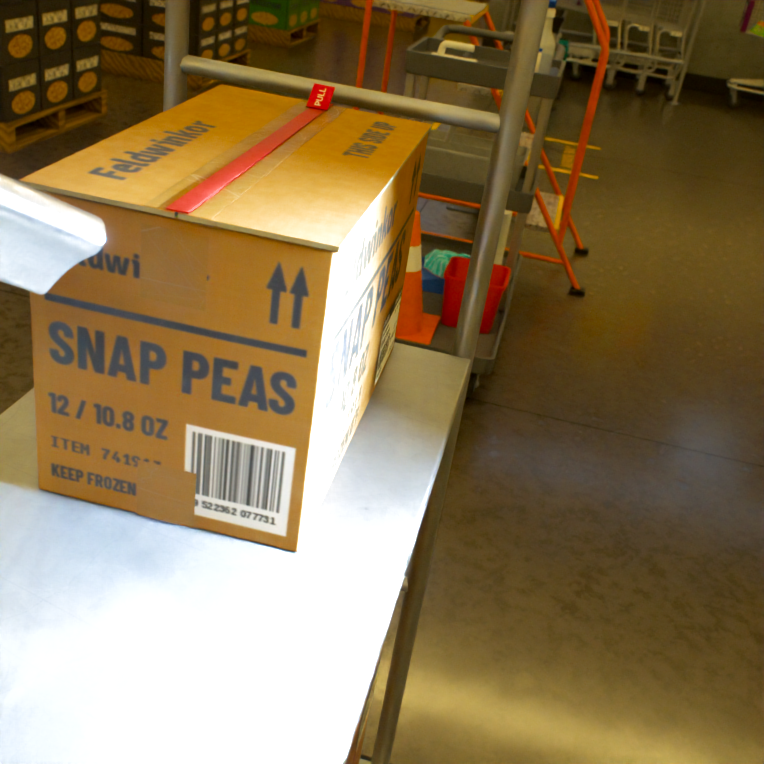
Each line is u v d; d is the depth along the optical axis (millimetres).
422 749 1795
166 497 733
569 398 3141
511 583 2259
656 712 1961
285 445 690
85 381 701
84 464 737
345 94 985
